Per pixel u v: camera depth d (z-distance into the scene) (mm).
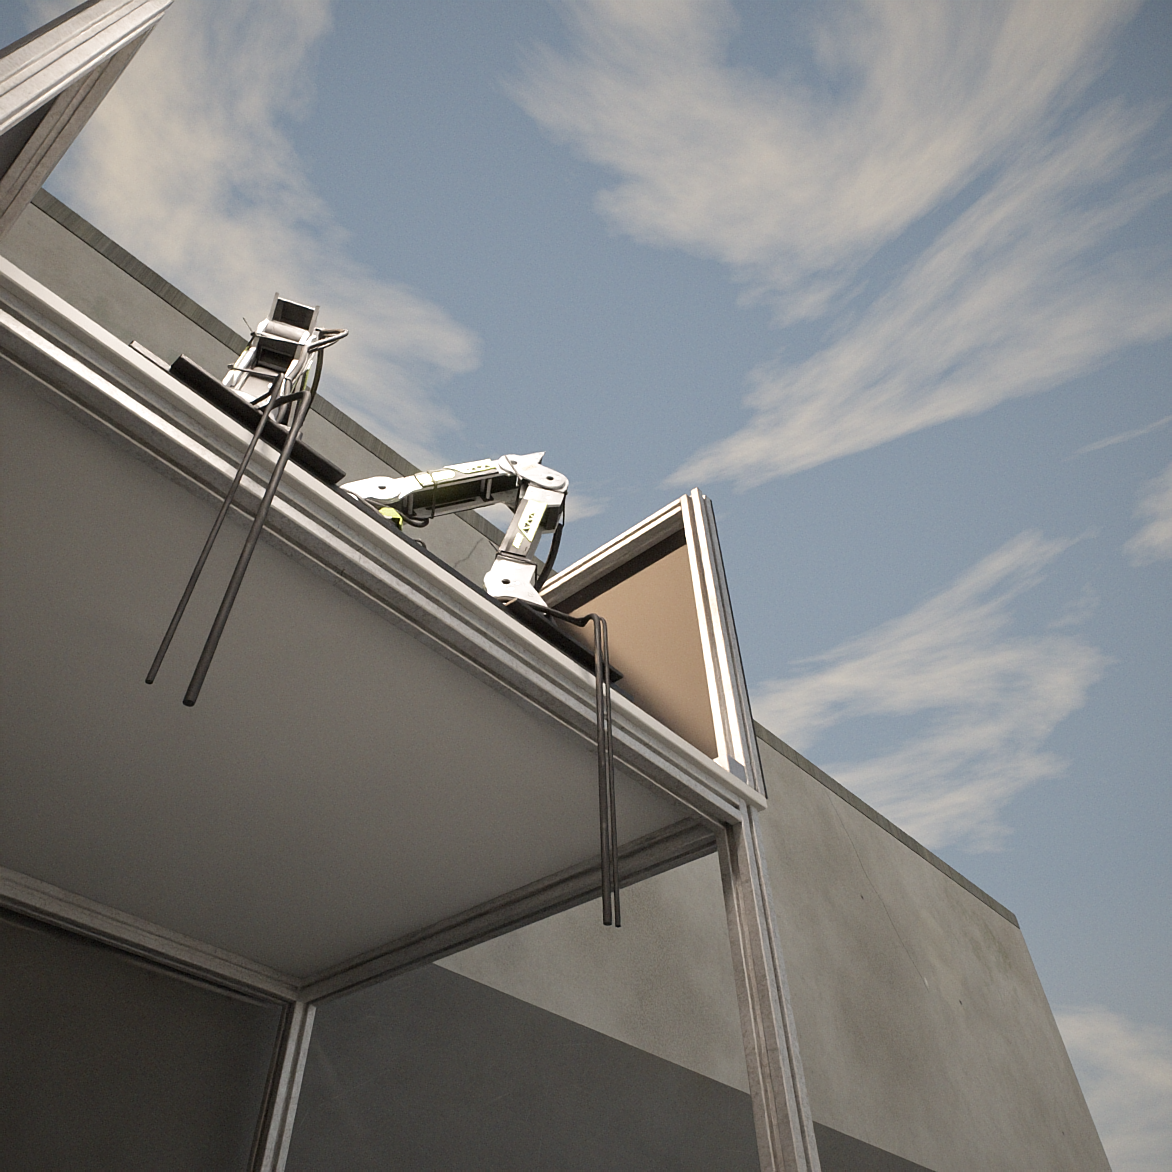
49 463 891
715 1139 2506
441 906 1519
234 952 1663
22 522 946
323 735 1192
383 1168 1779
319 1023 1840
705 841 1275
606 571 1903
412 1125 1872
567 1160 2108
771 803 3822
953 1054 3833
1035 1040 4580
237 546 962
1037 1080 4334
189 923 1585
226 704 1151
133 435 822
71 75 990
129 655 1089
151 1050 1587
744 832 1226
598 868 1385
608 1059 2370
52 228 2482
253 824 1351
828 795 4298
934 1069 3641
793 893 3554
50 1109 1436
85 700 1152
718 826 1247
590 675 1118
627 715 1148
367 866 1431
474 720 1162
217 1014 1702
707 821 1239
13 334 747
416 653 1075
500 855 1398
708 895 3113
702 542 1676
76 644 1078
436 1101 1941
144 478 901
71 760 1246
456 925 1531
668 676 1594
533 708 1075
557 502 1393
